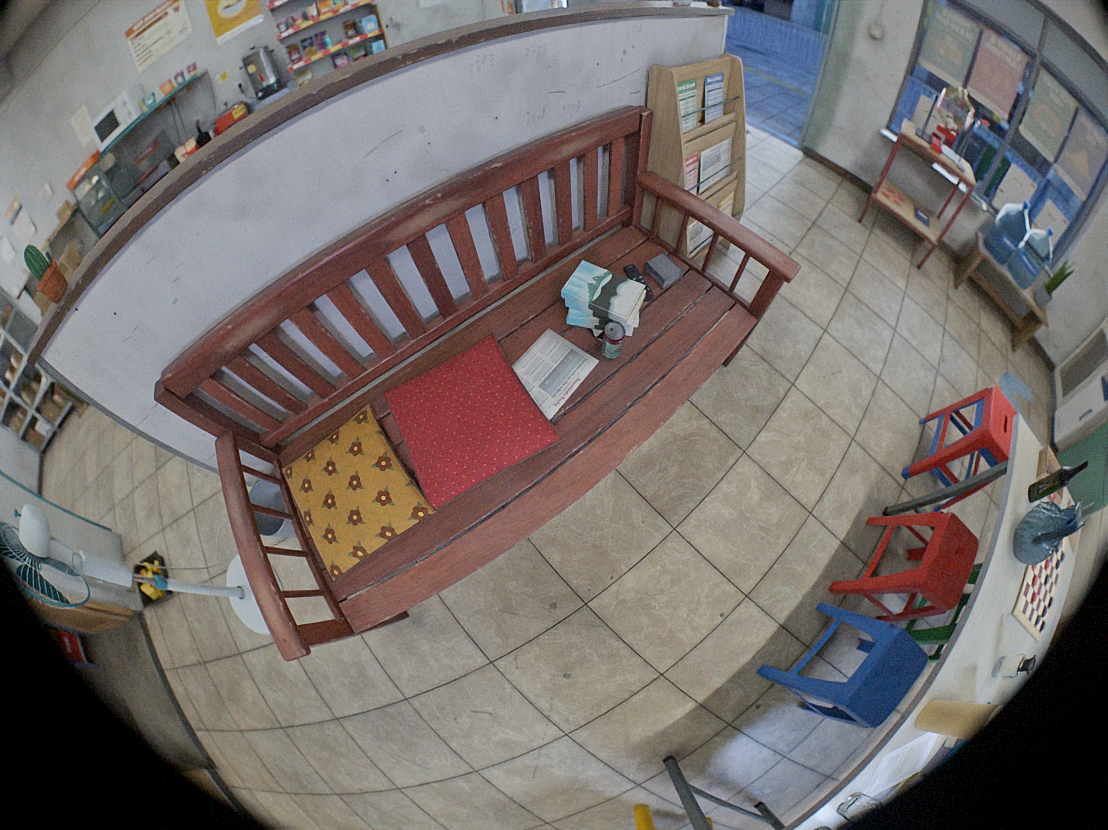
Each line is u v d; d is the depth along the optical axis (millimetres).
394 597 600
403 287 958
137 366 437
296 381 858
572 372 1014
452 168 838
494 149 884
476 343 1062
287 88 1873
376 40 2205
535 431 859
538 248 1146
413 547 698
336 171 641
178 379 494
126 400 422
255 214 557
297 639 337
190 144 1532
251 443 736
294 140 538
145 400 476
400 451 874
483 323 1147
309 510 690
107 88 784
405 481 781
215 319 585
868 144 1930
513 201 1042
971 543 323
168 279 453
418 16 2374
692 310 1124
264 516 835
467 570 665
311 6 1589
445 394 925
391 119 657
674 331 1079
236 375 635
